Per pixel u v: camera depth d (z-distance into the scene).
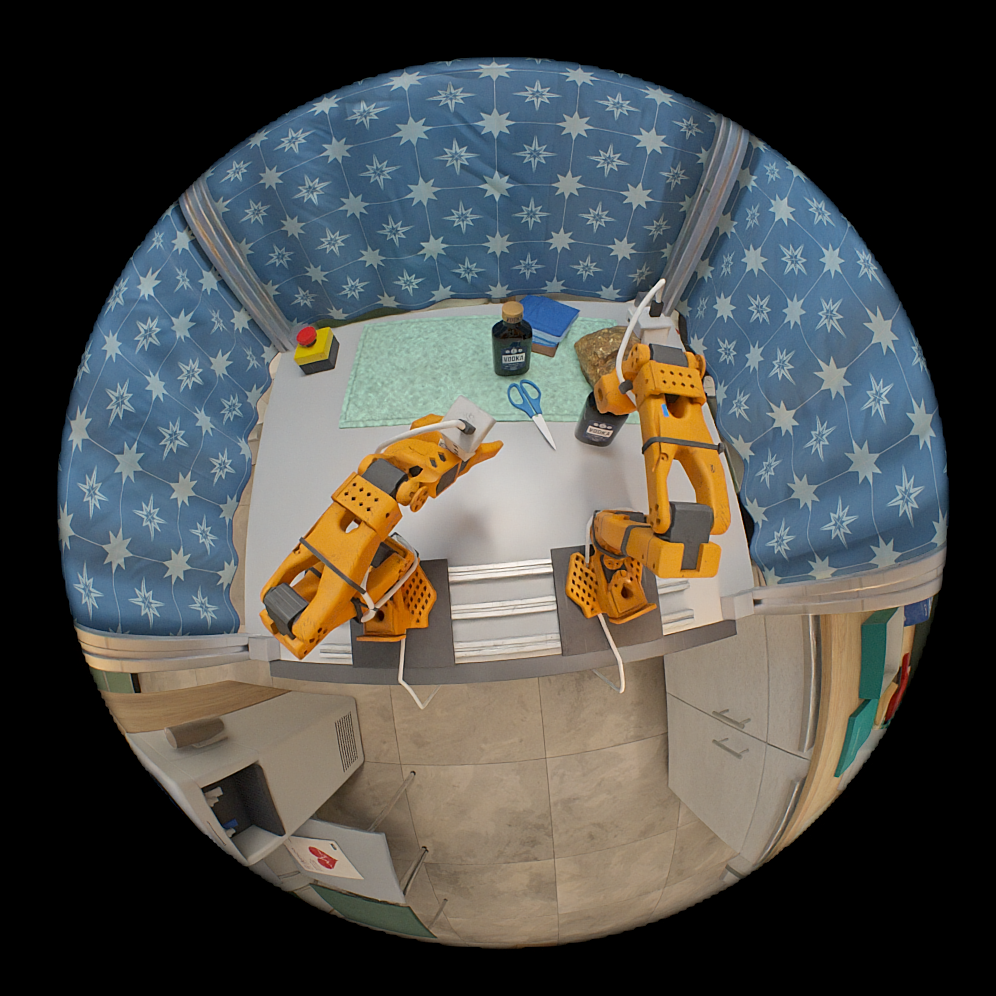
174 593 0.318
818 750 0.305
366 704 1.135
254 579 0.452
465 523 0.478
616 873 0.852
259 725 0.691
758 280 0.347
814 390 0.308
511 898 0.816
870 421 0.212
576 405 0.528
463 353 0.560
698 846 0.858
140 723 0.354
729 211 0.337
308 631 0.200
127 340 0.202
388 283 0.540
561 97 0.205
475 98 0.208
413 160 0.308
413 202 0.380
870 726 0.256
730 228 0.364
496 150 0.304
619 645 0.403
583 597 0.406
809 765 0.321
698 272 0.492
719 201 0.313
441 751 1.084
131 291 0.161
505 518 0.480
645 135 0.252
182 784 0.236
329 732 0.874
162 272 0.214
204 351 0.379
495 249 0.491
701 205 0.336
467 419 0.260
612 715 1.120
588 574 0.414
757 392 0.404
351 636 0.407
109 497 0.209
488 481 0.496
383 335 0.579
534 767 1.063
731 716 0.650
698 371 0.242
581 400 0.530
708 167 0.267
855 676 0.331
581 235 0.471
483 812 1.000
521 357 0.496
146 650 0.198
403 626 0.369
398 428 0.523
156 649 0.215
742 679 0.632
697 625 0.430
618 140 0.275
